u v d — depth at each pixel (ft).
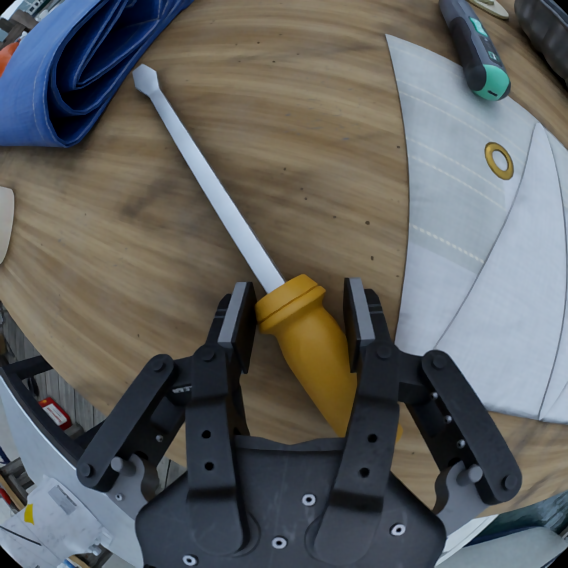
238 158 0.450
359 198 0.426
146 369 0.258
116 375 0.503
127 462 0.176
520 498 0.364
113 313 0.496
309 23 0.417
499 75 0.262
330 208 0.433
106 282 0.496
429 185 0.404
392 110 0.409
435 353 0.237
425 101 0.394
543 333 0.367
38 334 0.551
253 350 0.457
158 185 0.472
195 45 0.455
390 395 0.211
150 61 0.474
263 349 0.455
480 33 0.251
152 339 0.484
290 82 0.432
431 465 0.419
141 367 0.491
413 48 0.385
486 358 0.394
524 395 0.377
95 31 0.286
